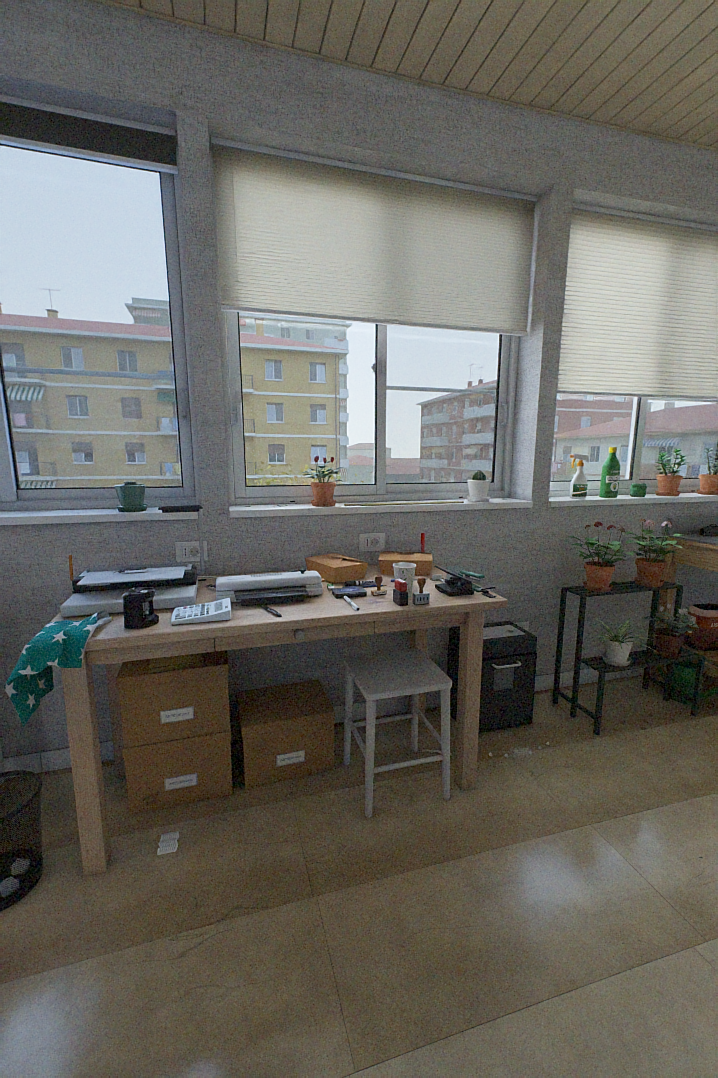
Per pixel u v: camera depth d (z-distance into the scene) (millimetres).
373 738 1598
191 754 1677
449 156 1922
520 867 1448
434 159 1907
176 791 1685
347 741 1894
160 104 1624
